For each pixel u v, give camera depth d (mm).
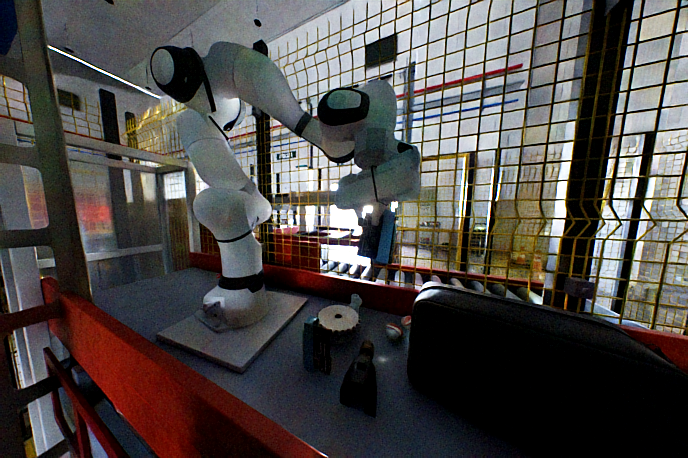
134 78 10368
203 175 454
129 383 324
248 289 480
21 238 452
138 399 312
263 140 823
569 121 423
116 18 7133
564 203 447
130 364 313
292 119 458
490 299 287
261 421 198
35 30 456
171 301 622
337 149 421
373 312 564
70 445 508
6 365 441
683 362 338
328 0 6465
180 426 251
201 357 385
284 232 2514
